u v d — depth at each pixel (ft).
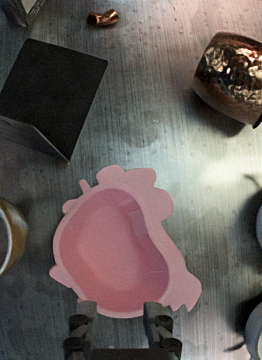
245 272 1.268
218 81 1.058
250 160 1.300
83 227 1.212
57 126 1.270
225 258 1.268
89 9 1.320
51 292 1.231
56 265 1.044
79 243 1.210
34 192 1.256
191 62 1.320
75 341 0.549
